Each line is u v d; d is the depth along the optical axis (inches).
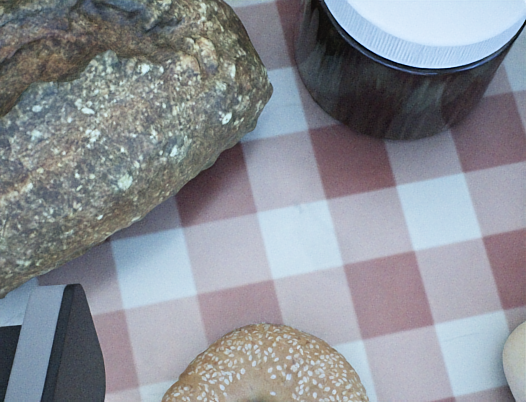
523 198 22.46
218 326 21.28
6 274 19.58
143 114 19.41
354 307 21.58
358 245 21.94
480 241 22.14
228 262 21.66
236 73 20.55
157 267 21.53
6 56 18.97
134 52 19.53
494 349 21.53
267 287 21.57
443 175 22.49
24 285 21.25
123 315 21.22
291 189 22.18
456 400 21.20
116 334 21.11
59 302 7.16
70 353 7.02
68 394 6.90
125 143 19.32
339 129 22.62
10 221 19.10
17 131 18.70
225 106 20.40
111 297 21.30
